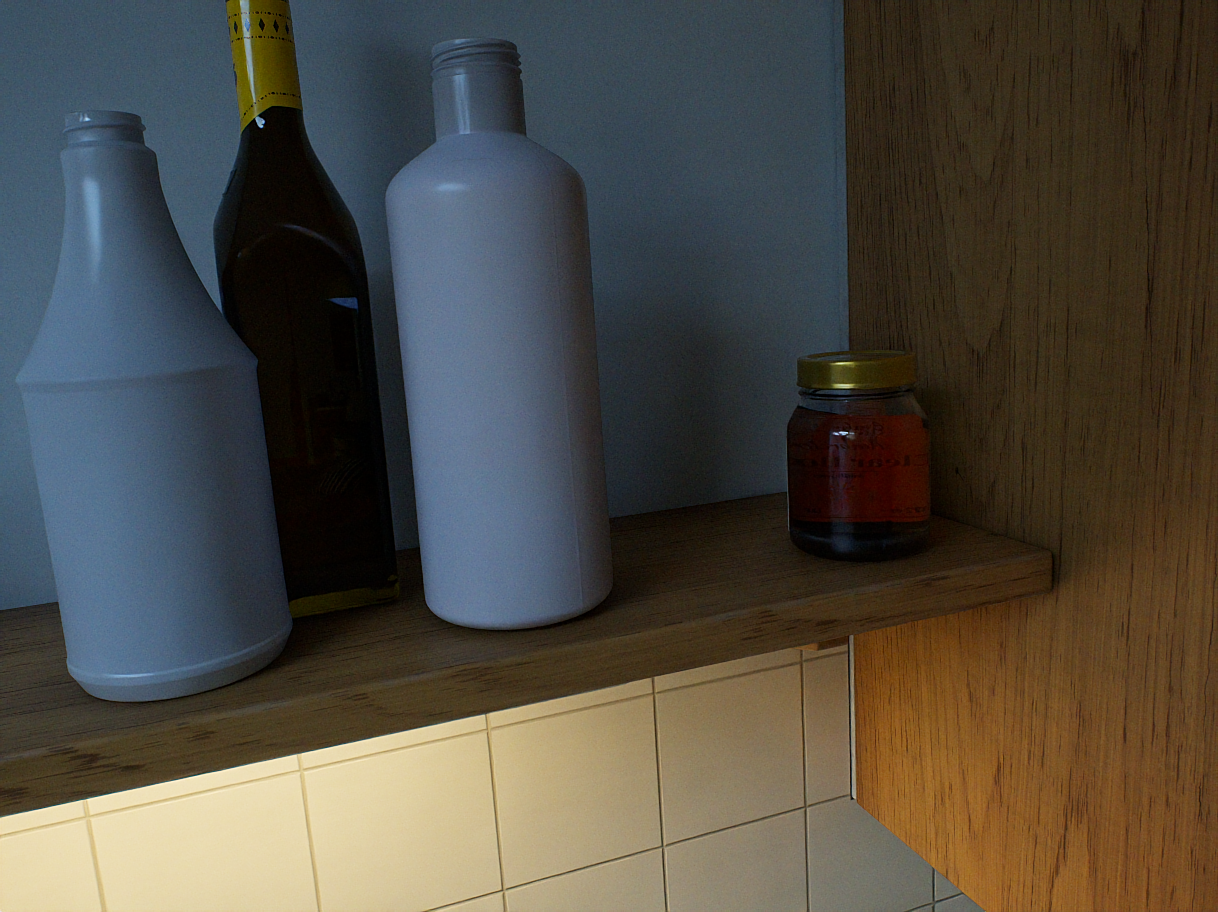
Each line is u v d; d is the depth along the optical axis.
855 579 0.430
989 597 0.443
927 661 0.563
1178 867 0.412
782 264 0.591
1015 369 0.467
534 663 0.369
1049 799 0.481
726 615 0.397
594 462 0.395
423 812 0.556
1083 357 0.427
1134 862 0.435
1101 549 0.431
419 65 0.499
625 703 0.590
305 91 0.483
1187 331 0.377
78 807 0.490
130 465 0.325
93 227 0.330
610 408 0.566
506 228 0.355
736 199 0.573
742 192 0.574
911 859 0.691
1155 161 0.381
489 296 0.359
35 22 0.439
